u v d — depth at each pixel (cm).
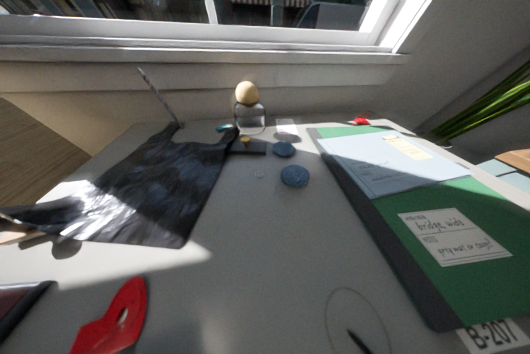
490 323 11.8
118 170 23.3
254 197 20.8
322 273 14.2
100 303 12.2
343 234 17.1
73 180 22.4
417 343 11.0
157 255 15.0
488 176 25.5
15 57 24.7
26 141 24.5
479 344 10.9
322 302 12.6
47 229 14.9
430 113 65.1
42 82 29.4
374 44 41.1
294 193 21.6
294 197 21.0
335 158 26.4
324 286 13.4
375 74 41.2
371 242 16.5
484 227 17.4
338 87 44.1
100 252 15.1
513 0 31.7
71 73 28.9
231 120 40.6
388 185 21.6
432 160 26.5
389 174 23.4
